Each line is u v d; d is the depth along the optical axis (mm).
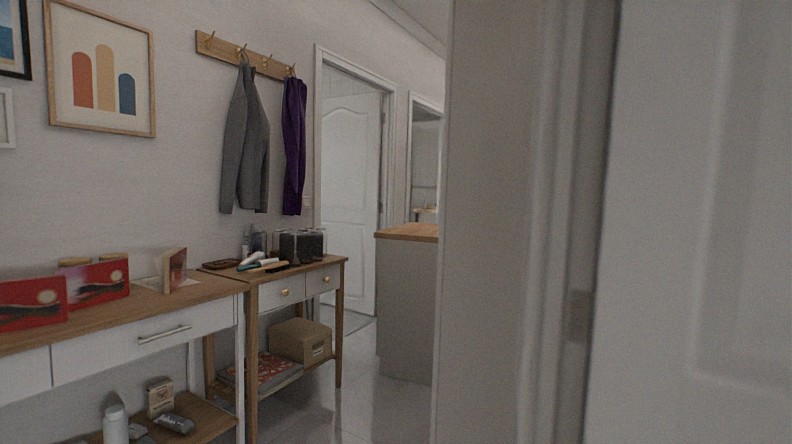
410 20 3207
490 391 983
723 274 482
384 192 3266
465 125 967
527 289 652
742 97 461
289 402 2033
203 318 1380
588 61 579
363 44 2760
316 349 2039
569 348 623
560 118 595
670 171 499
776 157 446
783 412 458
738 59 462
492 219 947
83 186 1368
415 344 2267
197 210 1752
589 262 598
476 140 955
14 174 1209
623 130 523
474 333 995
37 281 1017
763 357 464
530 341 655
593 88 578
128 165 1490
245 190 1825
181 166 1672
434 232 2379
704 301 496
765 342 463
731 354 481
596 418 568
